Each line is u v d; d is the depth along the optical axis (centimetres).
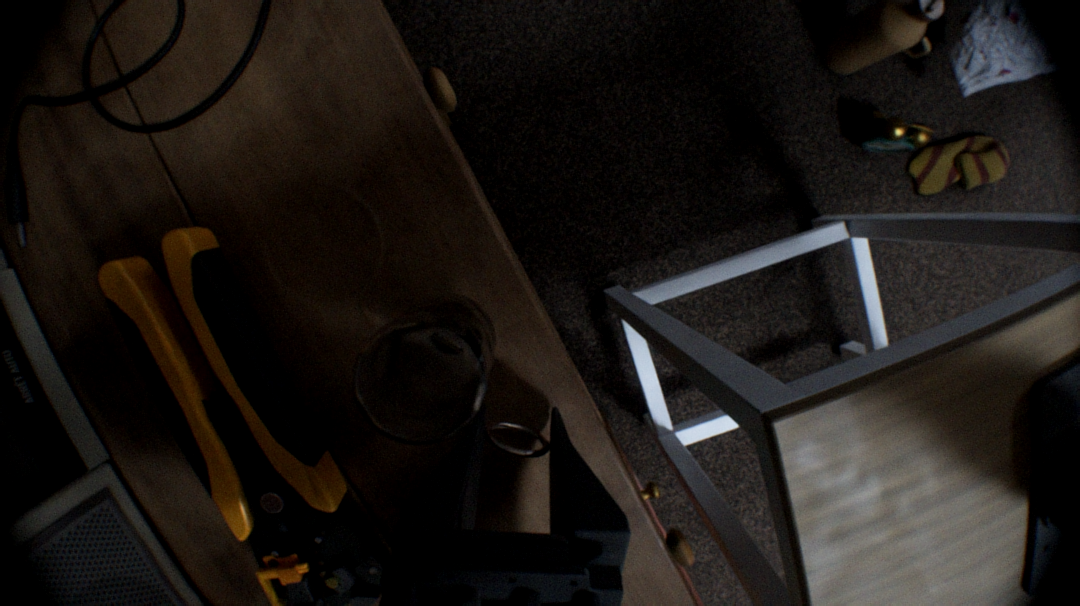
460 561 15.8
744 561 53.4
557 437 22.3
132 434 25.0
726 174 94.0
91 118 22.3
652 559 26.8
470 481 20.0
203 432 22.4
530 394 25.1
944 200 95.5
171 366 21.6
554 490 21.9
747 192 94.6
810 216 95.5
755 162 93.7
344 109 22.7
